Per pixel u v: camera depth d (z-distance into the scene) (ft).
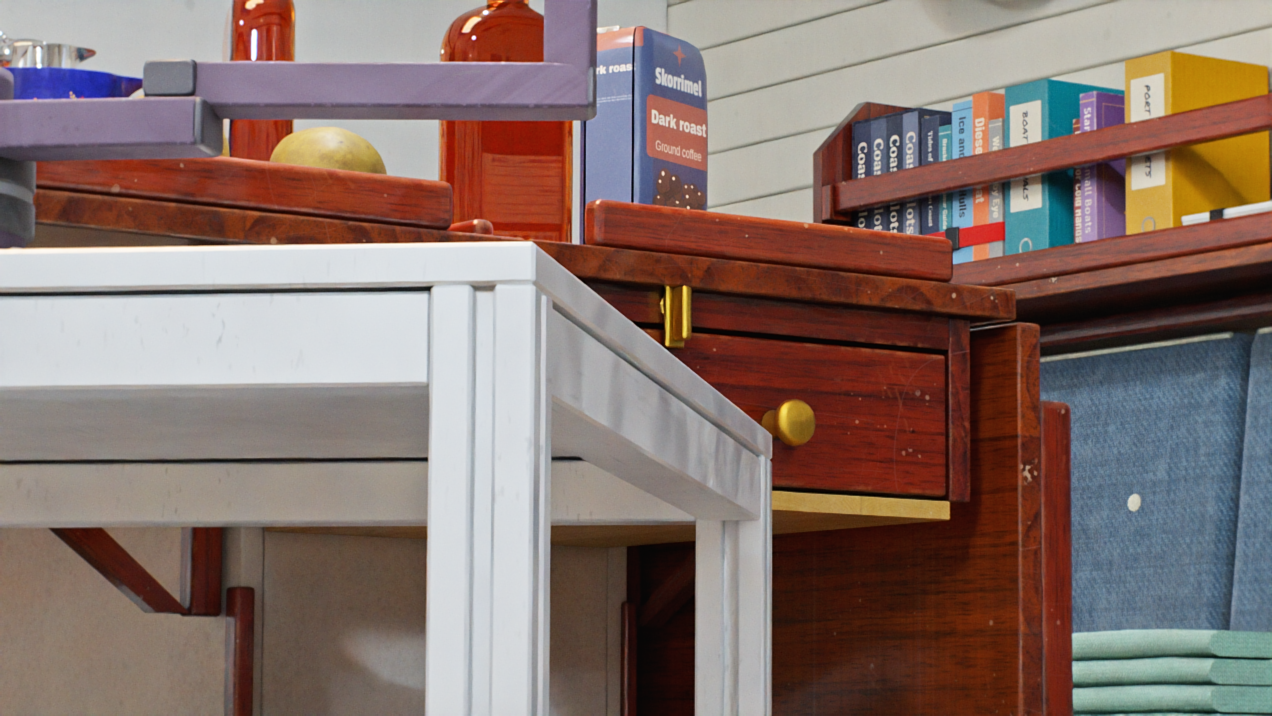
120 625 8.616
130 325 4.583
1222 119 12.804
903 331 7.670
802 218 15.806
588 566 8.695
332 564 8.292
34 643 8.986
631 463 5.646
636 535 8.258
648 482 6.016
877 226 14.550
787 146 15.930
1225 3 13.745
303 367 4.544
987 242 13.967
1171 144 13.012
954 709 7.885
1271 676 10.981
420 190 6.974
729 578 6.927
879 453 7.603
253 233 6.748
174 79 5.812
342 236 6.857
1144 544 13.444
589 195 7.482
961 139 14.148
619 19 16.595
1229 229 12.699
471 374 4.510
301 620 8.233
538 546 4.512
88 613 8.757
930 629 7.970
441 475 4.496
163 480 7.094
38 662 8.961
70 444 6.790
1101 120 13.583
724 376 7.390
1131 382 13.675
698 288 7.330
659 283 7.271
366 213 6.901
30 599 9.022
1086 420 13.842
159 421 6.329
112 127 5.794
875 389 7.612
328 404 6.017
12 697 9.066
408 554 8.410
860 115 14.774
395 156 15.839
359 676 8.306
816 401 7.520
